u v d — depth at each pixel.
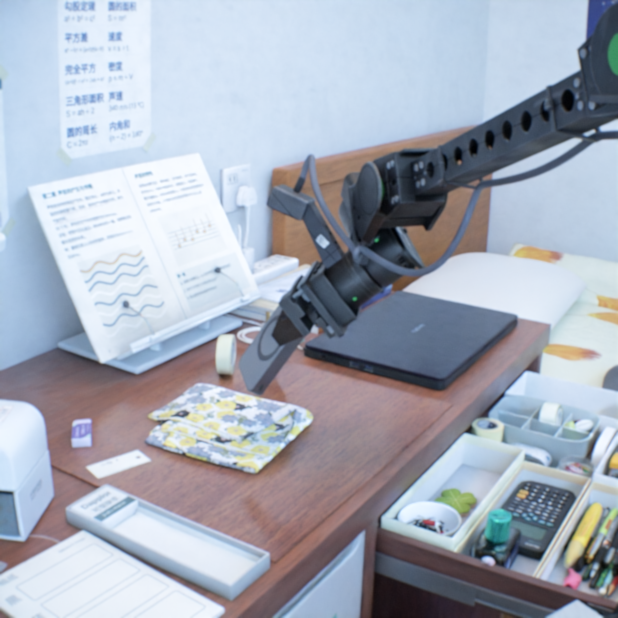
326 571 0.868
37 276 1.215
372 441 1.000
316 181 0.869
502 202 2.706
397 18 2.039
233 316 1.414
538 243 2.676
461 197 2.471
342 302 0.878
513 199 2.683
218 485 0.891
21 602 0.677
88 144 1.252
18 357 1.209
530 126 0.650
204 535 0.790
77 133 1.228
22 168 1.151
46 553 0.749
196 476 0.907
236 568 0.752
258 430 0.980
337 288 0.890
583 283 2.168
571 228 2.605
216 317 1.372
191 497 0.866
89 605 0.682
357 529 0.871
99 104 1.255
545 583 0.854
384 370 1.186
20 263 1.182
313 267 0.932
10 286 1.173
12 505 0.822
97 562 0.742
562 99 0.560
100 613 0.673
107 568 0.735
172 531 0.805
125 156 1.329
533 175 0.668
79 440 0.953
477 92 2.586
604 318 2.078
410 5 2.087
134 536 0.792
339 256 0.900
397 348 1.243
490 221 2.745
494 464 1.157
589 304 2.181
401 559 0.939
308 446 0.983
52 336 1.263
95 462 0.925
